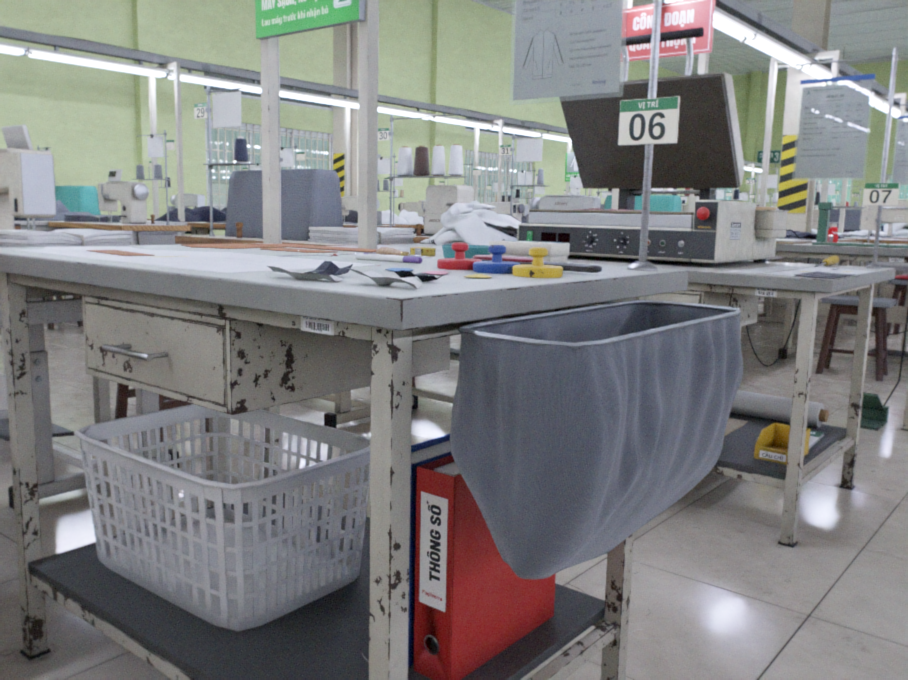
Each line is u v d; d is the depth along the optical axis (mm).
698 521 2398
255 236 3725
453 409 903
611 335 1183
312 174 3488
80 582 1486
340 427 3345
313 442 3121
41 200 2643
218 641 1294
